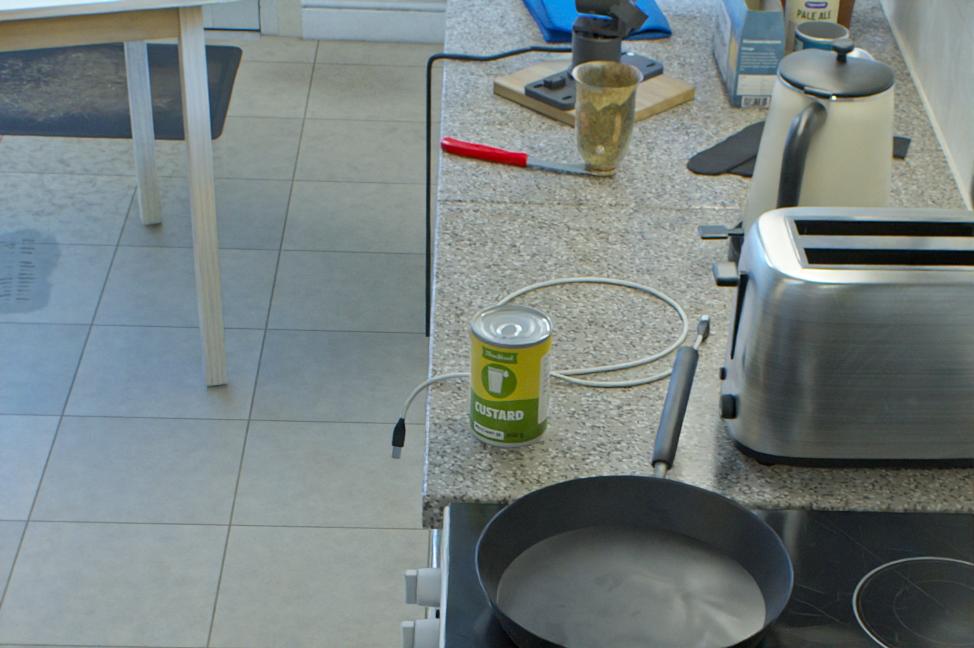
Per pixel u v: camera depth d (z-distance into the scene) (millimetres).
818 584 1690
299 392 3632
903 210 1834
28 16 3084
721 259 2156
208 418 3549
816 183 2027
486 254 2142
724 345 2007
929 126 2461
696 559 1702
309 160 4412
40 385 3614
